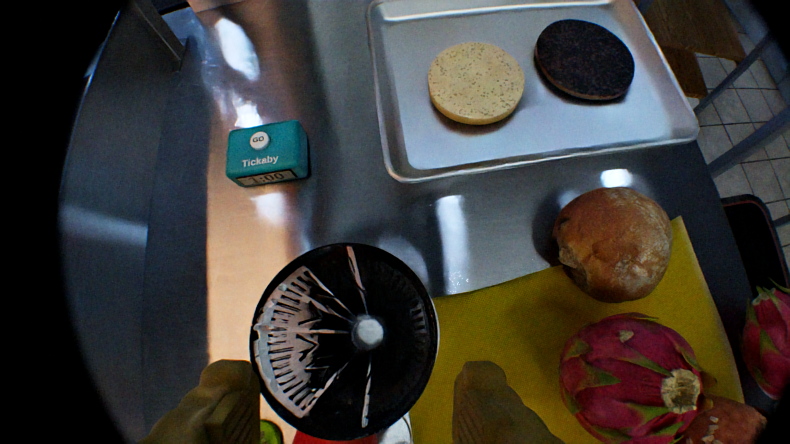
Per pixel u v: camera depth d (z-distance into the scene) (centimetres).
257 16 39.1
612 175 32.9
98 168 24.6
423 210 31.4
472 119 32.3
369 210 31.4
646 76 36.5
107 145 25.8
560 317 28.5
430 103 35.0
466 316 28.4
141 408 25.1
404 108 34.7
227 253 29.9
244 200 31.5
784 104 150.3
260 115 34.5
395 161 31.4
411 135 33.7
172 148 33.2
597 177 32.8
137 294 27.8
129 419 23.1
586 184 32.5
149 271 29.2
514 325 28.2
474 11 38.9
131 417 23.5
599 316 28.5
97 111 24.5
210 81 35.9
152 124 32.4
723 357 27.4
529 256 30.2
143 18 29.6
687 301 28.9
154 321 27.8
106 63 25.2
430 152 33.2
